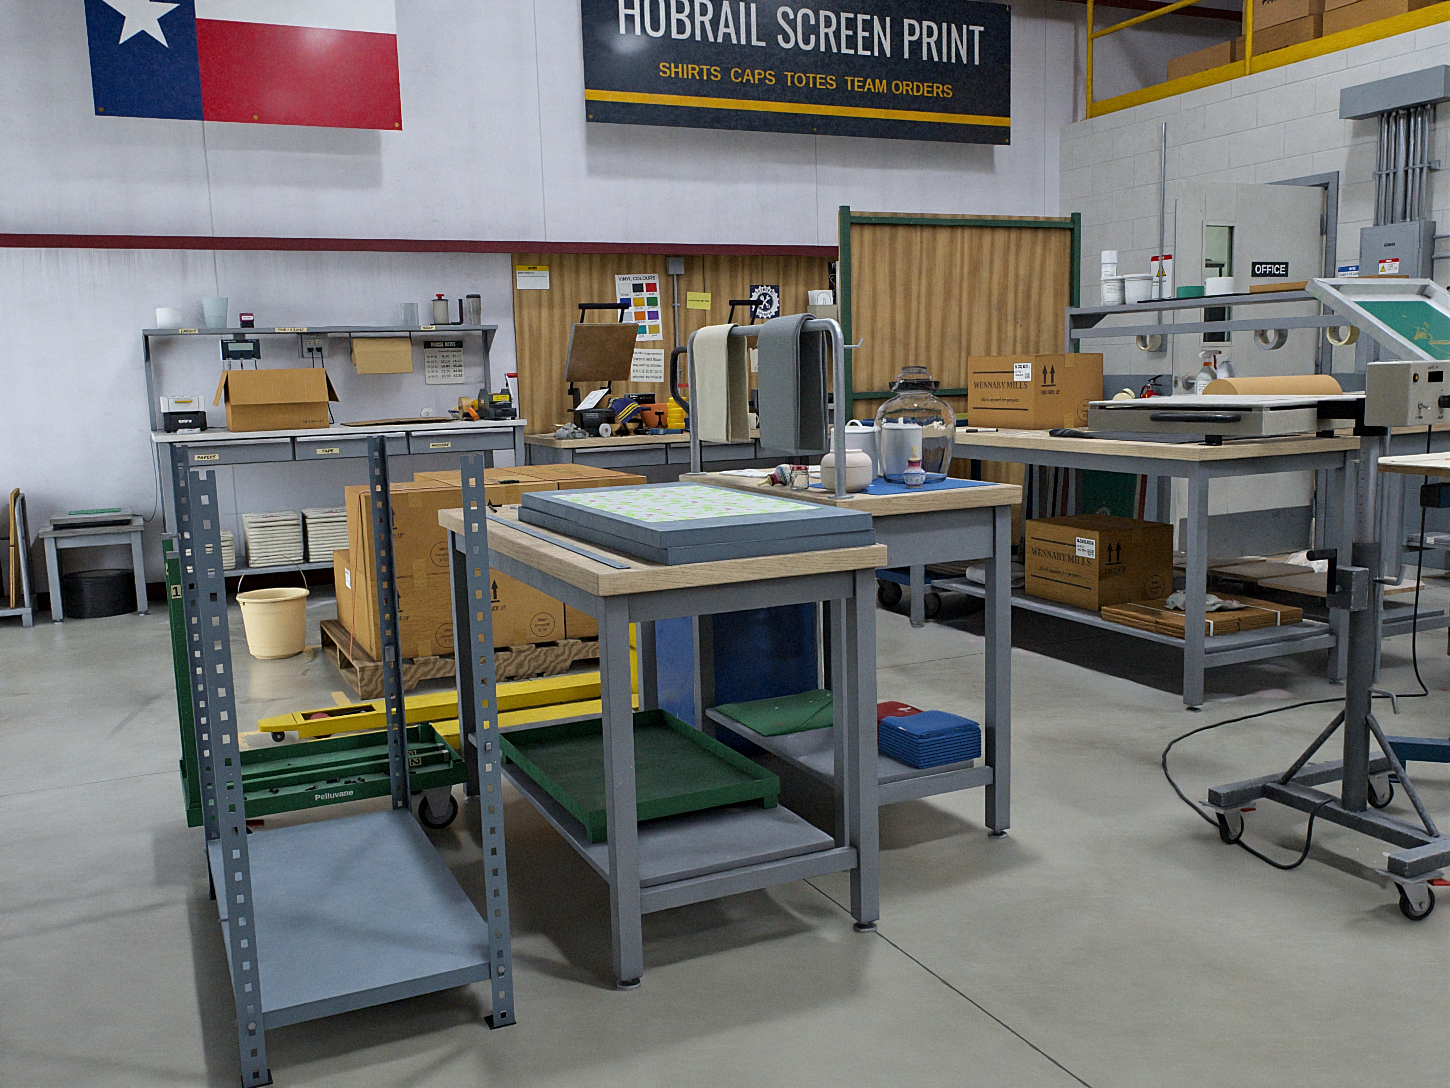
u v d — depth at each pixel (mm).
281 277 7009
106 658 5472
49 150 6473
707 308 8064
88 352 6655
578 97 7587
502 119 7414
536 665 4905
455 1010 2365
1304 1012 2271
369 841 2886
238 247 6716
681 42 7603
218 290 6883
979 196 8857
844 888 2863
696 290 8018
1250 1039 2188
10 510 6176
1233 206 6853
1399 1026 2216
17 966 2595
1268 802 3330
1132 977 2417
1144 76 9336
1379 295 3847
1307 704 4234
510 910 2797
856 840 2614
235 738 2048
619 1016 2326
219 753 2040
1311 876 2855
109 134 6578
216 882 2676
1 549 6594
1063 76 9035
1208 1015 2271
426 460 7462
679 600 2377
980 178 8843
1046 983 2403
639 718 3360
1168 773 3558
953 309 6206
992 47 8520
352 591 5063
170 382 6837
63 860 3166
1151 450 4212
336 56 6803
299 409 6421
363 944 2364
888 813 3329
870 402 6071
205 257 6837
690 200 7962
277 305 7017
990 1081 2083
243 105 6641
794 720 3461
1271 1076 2074
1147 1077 2082
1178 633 4352
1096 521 5088
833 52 8031
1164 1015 2275
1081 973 2438
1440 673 4586
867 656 2556
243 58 6614
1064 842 3096
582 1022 2309
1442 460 2920
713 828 2694
